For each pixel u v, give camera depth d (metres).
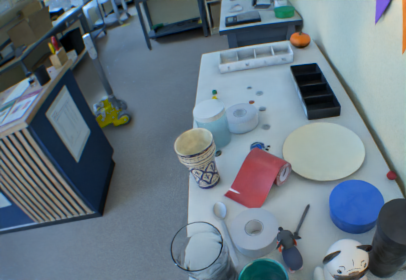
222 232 0.610
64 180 1.330
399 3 0.509
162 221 1.679
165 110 2.415
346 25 0.835
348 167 0.705
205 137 0.640
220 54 1.074
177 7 3.379
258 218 0.586
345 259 0.411
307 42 1.123
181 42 3.427
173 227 1.652
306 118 0.841
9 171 1.141
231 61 1.088
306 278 0.542
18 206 1.374
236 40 1.445
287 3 1.600
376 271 0.521
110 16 4.482
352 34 0.808
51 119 1.195
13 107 1.059
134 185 1.869
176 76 2.806
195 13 3.527
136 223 1.670
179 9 3.411
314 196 0.664
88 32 3.375
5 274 1.350
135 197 1.802
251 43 1.518
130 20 4.619
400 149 0.677
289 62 1.060
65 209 1.505
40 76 1.123
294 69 0.995
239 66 1.028
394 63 0.608
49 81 1.187
